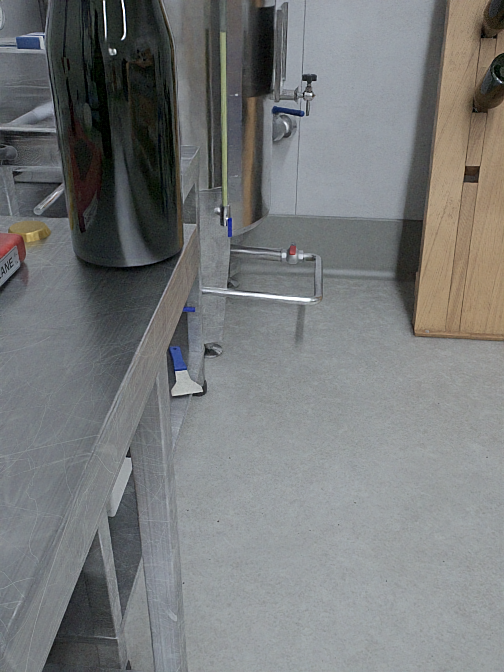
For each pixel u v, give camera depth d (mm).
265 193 1931
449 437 1692
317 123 2274
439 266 2085
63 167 1001
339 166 2344
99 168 1218
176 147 1529
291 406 1801
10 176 1037
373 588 1284
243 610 1238
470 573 1318
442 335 2130
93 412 338
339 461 1606
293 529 1414
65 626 1044
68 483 293
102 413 338
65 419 333
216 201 1776
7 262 467
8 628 230
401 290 2437
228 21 1521
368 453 1633
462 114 1950
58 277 479
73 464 304
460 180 2005
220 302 1940
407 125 2250
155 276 482
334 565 1331
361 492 1514
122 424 363
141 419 636
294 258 2093
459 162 1990
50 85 1144
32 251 520
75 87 1142
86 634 1032
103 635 1027
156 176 1417
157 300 449
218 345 2064
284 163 2357
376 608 1245
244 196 1834
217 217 1801
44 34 1182
